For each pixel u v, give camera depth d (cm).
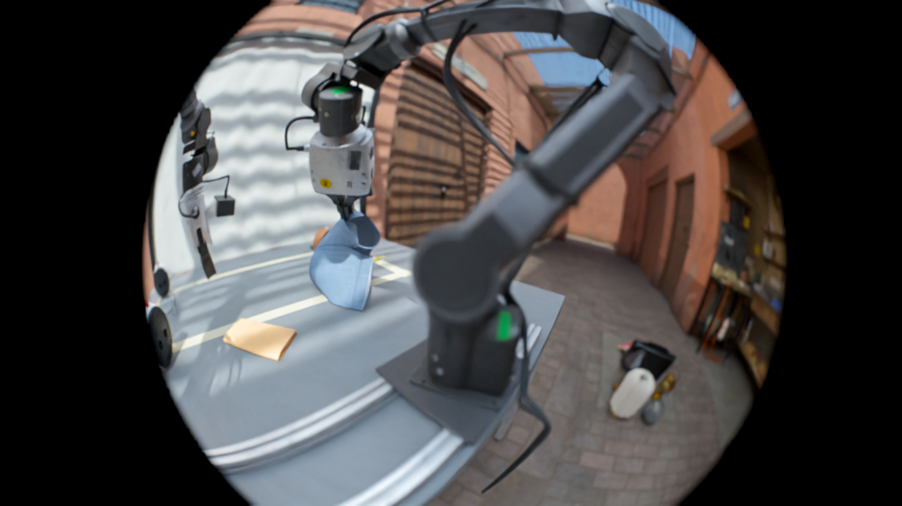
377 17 7.8
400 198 162.3
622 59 6.7
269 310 25.2
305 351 20.2
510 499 37.2
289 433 8.0
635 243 484.8
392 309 34.8
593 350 129.4
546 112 391.6
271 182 51.9
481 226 11.3
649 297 231.8
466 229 11.7
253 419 7.3
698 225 133.8
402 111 133.3
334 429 11.3
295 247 63.7
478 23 9.5
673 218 226.2
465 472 50.9
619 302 214.7
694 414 36.9
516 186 11.1
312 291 35.5
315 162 20.2
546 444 62.6
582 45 9.1
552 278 284.8
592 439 59.3
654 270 291.2
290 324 24.1
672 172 213.4
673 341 121.3
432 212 198.9
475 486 44.2
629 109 7.7
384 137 122.2
